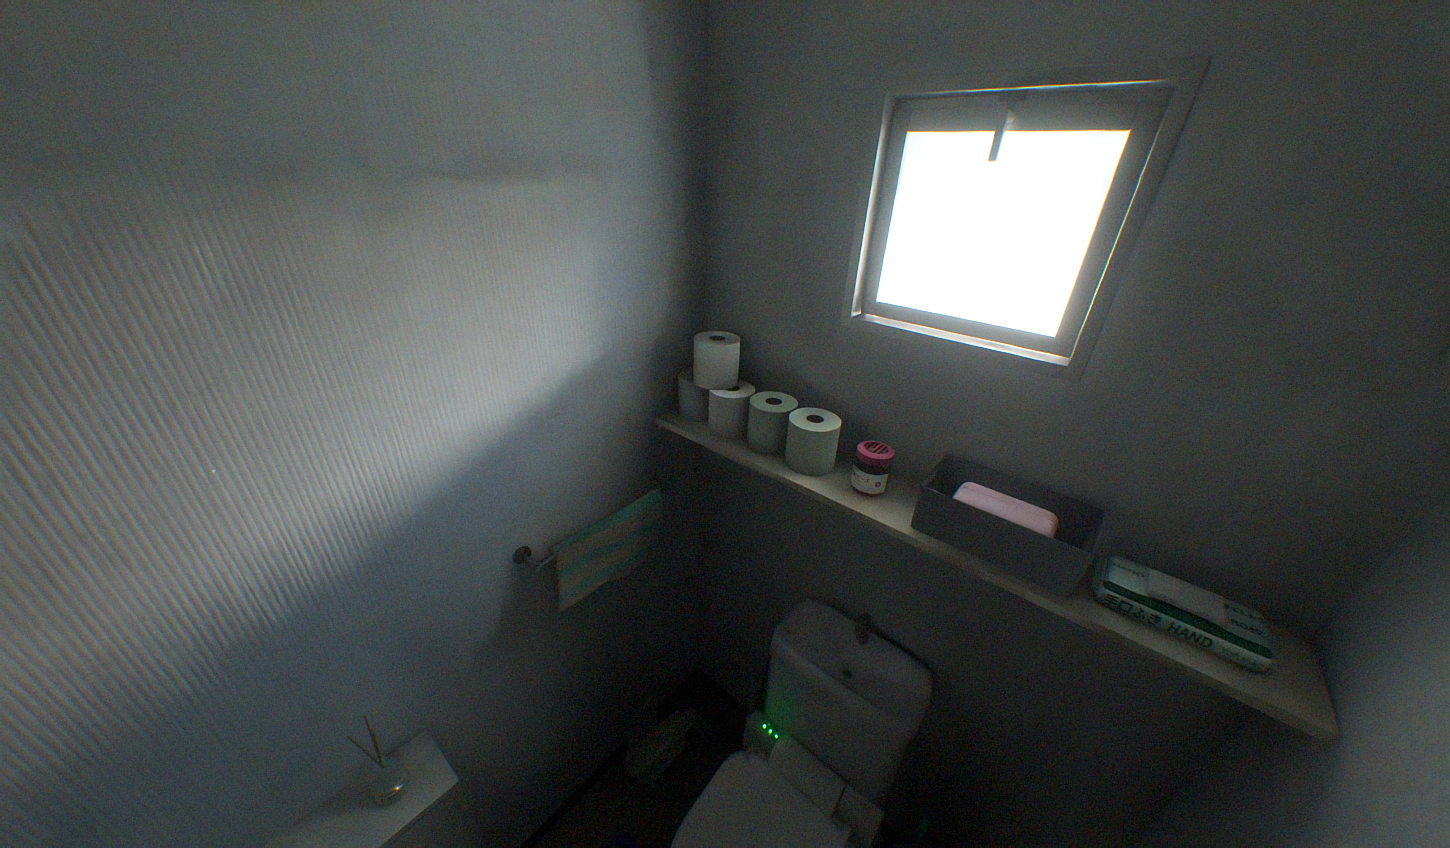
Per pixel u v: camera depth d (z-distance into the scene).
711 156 1.138
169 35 0.518
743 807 1.240
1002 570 0.842
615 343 1.120
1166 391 0.751
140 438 0.597
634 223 1.052
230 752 0.785
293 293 0.662
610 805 1.618
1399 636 0.589
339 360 0.727
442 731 1.101
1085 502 0.876
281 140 0.607
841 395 1.128
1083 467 0.859
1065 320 0.832
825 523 1.293
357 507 0.812
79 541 0.586
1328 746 0.625
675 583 1.660
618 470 1.264
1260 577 0.754
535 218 0.883
